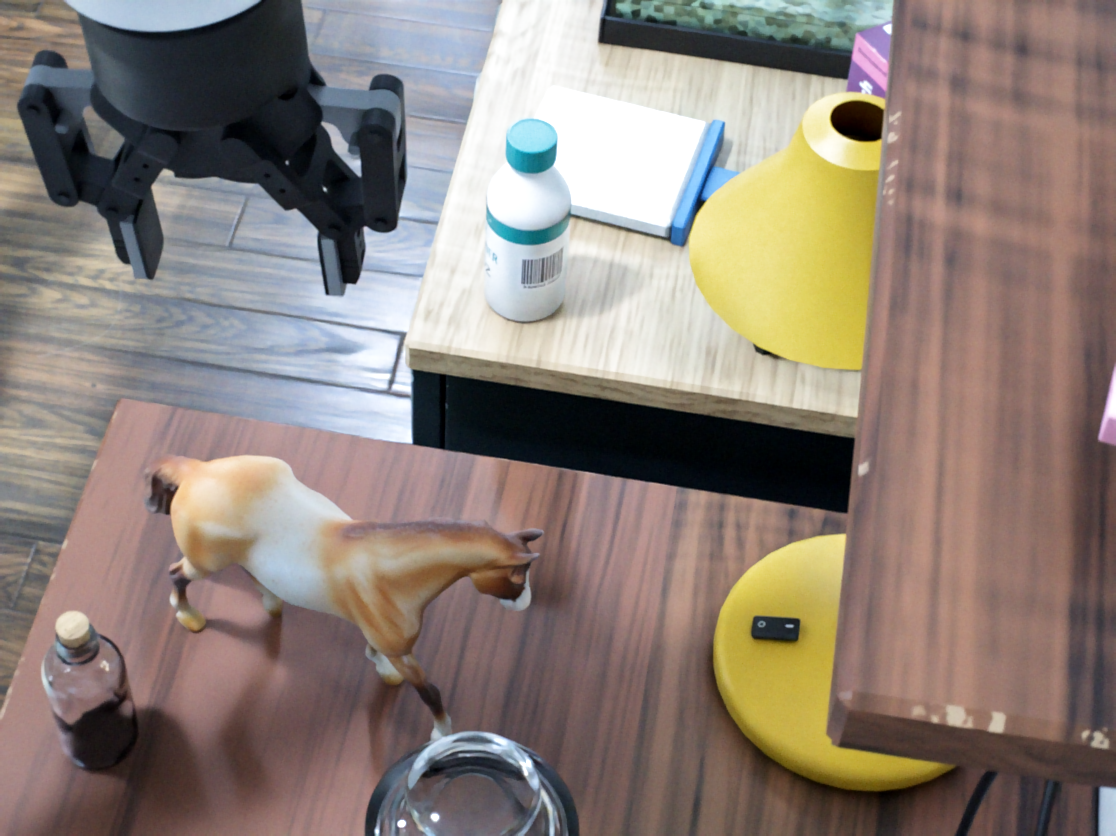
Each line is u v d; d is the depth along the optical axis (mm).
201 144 742
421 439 1265
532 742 1033
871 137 839
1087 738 443
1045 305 521
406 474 1136
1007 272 528
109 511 1110
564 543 1111
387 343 2192
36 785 1003
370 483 1131
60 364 2154
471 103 2434
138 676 1046
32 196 2308
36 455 2077
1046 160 556
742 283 821
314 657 1058
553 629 1076
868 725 451
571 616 1082
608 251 1235
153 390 2137
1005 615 461
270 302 2222
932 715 446
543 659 1064
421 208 2321
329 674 1052
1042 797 1024
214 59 672
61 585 1079
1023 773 456
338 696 1044
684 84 1333
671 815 1010
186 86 679
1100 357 511
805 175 797
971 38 587
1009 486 484
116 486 1121
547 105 1290
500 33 1356
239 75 683
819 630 1055
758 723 1026
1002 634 457
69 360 2158
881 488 482
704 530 1121
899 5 598
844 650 456
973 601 463
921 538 473
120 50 671
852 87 1212
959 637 456
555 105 1290
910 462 487
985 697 447
